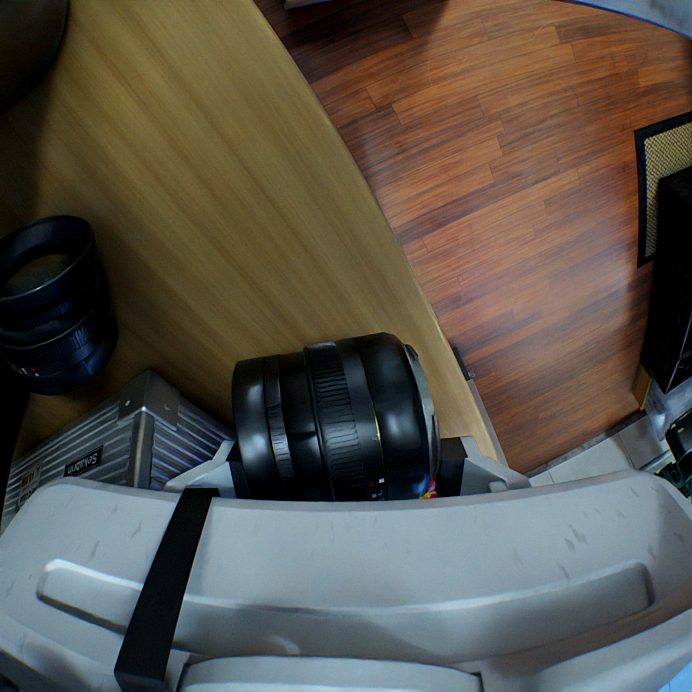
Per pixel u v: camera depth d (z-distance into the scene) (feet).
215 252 0.655
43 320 0.431
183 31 0.390
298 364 0.470
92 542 0.266
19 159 0.440
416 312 0.830
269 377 0.453
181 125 0.491
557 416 7.184
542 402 6.629
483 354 5.321
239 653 0.194
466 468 0.442
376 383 0.434
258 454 0.411
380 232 0.682
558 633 0.186
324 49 2.477
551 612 0.205
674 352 4.881
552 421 7.289
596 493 0.306
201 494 0.344
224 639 0.204
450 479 0.454
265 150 0.547
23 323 0.413
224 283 0.702
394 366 0.445
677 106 2.849
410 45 2.518
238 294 0.725
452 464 0.448
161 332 0.754
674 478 7.160
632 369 6.617
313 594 0.241
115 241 0.596
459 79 2.758
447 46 2.538
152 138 0.493
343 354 0.466
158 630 0.175
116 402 0.803
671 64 2.462
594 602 0.201
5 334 0.424
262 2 2.114
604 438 8.459
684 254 3.728
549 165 3.420
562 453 8.758
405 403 0.424
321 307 0.780
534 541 0.268
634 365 6.526
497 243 4.040
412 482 0.433
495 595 0.225
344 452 0.414
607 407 7.533
